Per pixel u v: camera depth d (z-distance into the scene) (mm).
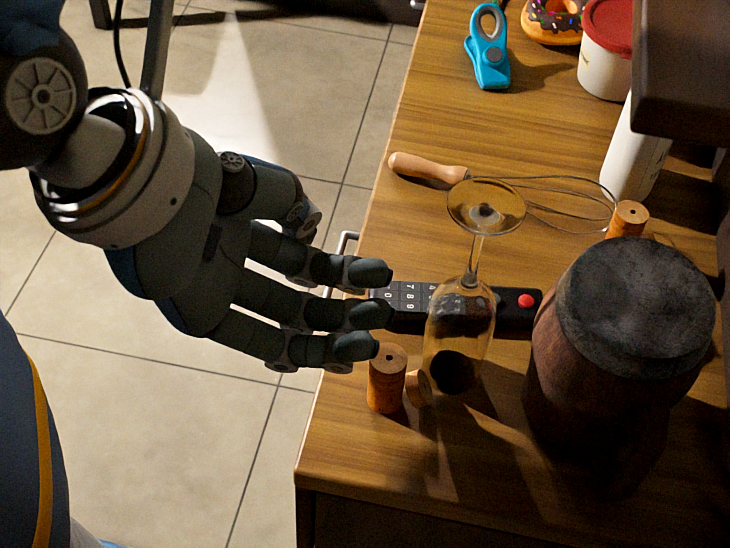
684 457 761
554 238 914
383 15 2579
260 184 569
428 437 758
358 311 651
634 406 648
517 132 1015
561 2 1140
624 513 725
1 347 783
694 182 979
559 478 741
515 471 743
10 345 807
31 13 386
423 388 761
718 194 944
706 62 431
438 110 1031
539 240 911
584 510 724
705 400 799
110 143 434
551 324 665
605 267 655
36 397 826
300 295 677
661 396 646
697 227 935
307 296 680
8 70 386
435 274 874
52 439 836
